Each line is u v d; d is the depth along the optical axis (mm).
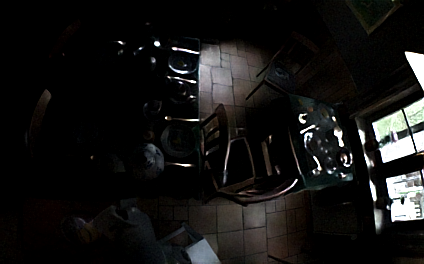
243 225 1715
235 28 2741
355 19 1539
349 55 1672
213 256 868
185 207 1635
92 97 1029
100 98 1043
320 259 1318
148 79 1191
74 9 1803
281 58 2906
